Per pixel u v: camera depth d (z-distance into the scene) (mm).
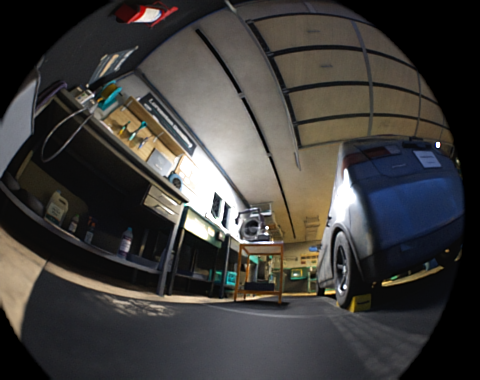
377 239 414
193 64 1307
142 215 1136
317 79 1070
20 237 260
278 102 1707
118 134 1213
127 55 706
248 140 2446
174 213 1223
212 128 2310
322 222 4704
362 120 1276
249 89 1610
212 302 1205
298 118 1667
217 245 1823
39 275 180
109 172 1059
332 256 1157
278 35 696
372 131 1339
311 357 186
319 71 961
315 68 946
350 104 1164
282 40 746
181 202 1341
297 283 5887
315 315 650
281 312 867
